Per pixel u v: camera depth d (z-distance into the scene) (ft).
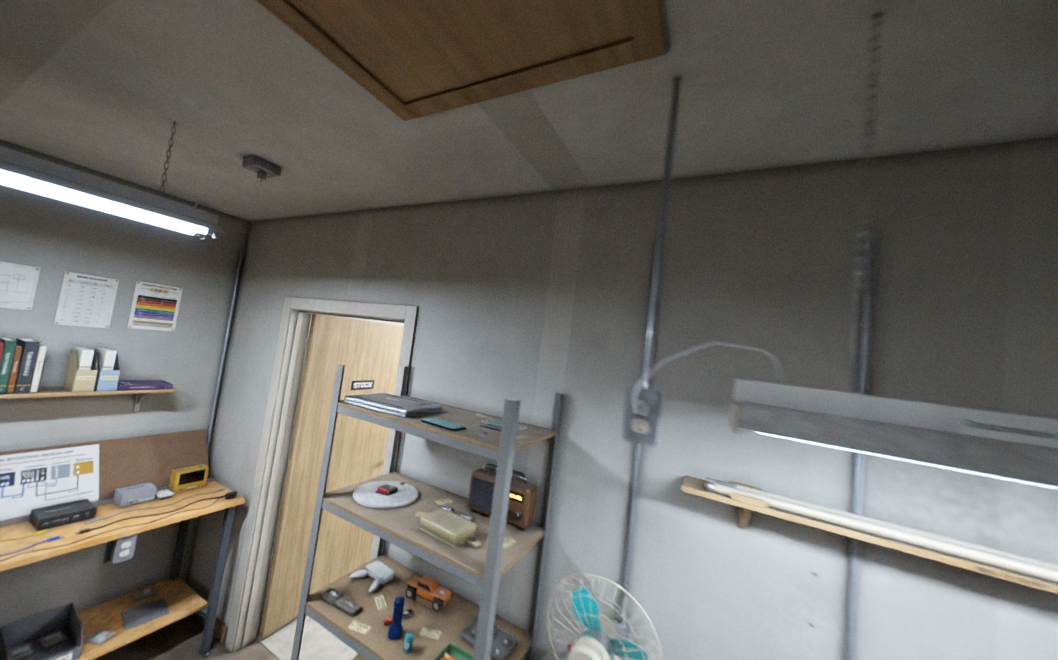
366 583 5.063
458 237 5.832
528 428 4.600
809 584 3.405
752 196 3.991
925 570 3.083
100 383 6.501
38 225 6.194
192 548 8.352
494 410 5.158
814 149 3.542
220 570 7.203
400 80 3.255
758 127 3.325
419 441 5.711
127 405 7.271
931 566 3.070
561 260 4.950
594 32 2.537
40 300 6.266
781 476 3.591
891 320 3.359
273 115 4.115
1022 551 2.862
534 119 3.591
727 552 3.720
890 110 2.949
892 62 2.524
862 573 3.253
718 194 4.150
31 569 6.403
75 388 6.258
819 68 2.636
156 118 4.522
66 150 5.919
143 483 7.125
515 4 2.404
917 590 3.091
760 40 2.473
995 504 2.952
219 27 2.948
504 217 5.467
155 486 6.958
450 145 4.268
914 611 3.085
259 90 3.694
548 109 3.424
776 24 2.350
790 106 3.028
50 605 6.621
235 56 3.254
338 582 5.016
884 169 3.510
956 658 2.953
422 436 4.060
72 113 4.676
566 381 4.718
